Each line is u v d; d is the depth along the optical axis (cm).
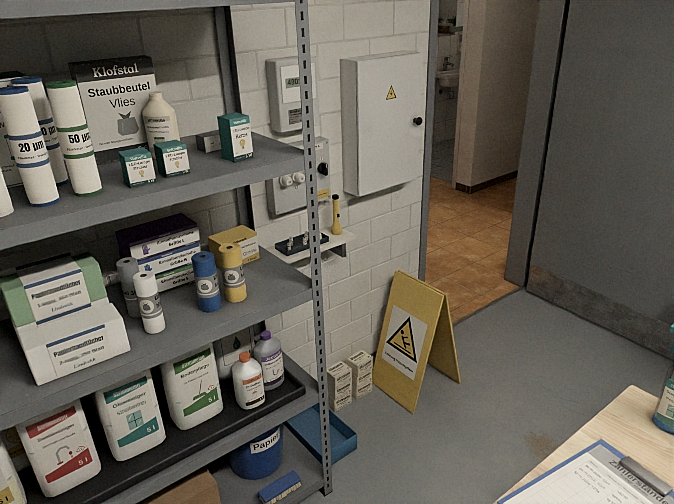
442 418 243.9
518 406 249.1
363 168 210.2
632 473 111.6
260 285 168.5
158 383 191.8
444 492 208.8
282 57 183.0
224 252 152.3
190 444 165.6
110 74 139.0
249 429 171.1
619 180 268.6
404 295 245.8
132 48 153.7
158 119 142.2
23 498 145.6
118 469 157.9
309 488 201.1
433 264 376.0
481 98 459.0
